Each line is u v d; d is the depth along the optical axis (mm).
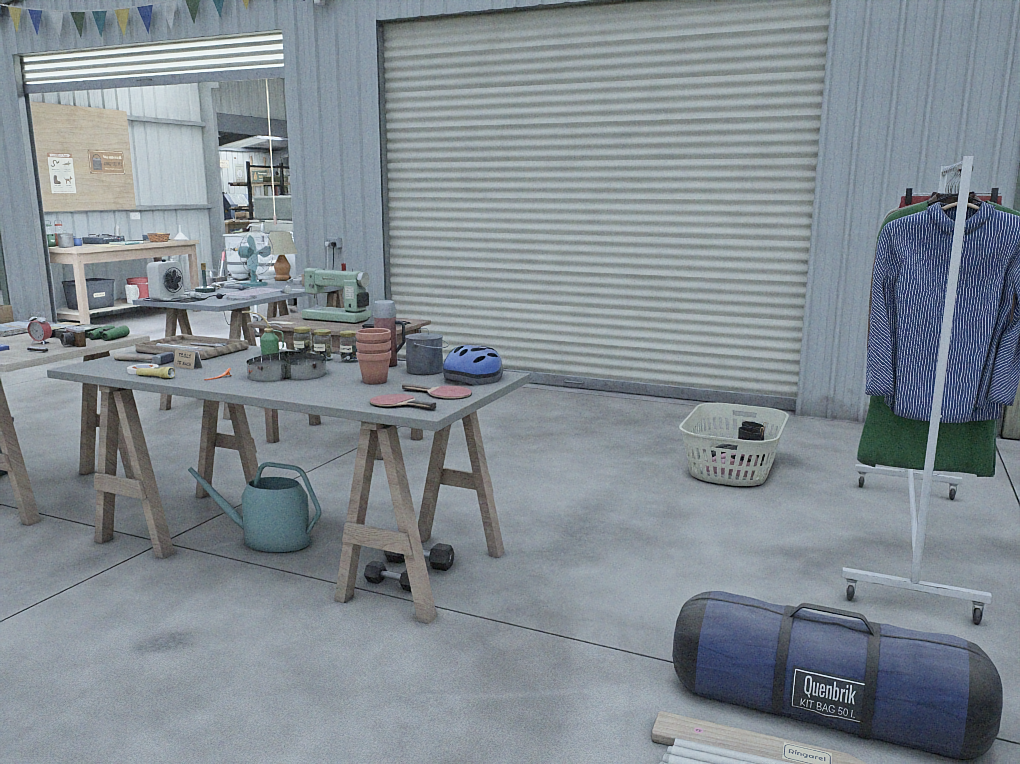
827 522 3760
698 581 3193
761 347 5645
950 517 3820
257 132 11672
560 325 6237
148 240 9724
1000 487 4205
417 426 2651
